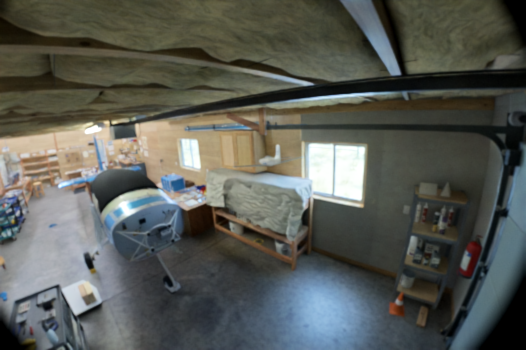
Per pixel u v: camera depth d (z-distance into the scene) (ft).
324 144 9.969
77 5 0.619
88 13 0.687
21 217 14.541
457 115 5.623
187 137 18.149
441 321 5.296
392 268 8.033
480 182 5.373
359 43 1.340
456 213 6.016
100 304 7.318
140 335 6.094
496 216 3.638
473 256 4.434
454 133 5.791
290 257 10.691
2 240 11.315
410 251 6.946
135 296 8.030
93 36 0.877
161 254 11.391
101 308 7.110
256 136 11.366
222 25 1.086
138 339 5.917
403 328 5.521
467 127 3.928
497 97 4.435
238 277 9.422
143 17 0.796
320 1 0.826
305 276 9.117
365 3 0.783
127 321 6.647
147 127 25.042
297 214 8.650
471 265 4.474
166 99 3.387
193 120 16.696
